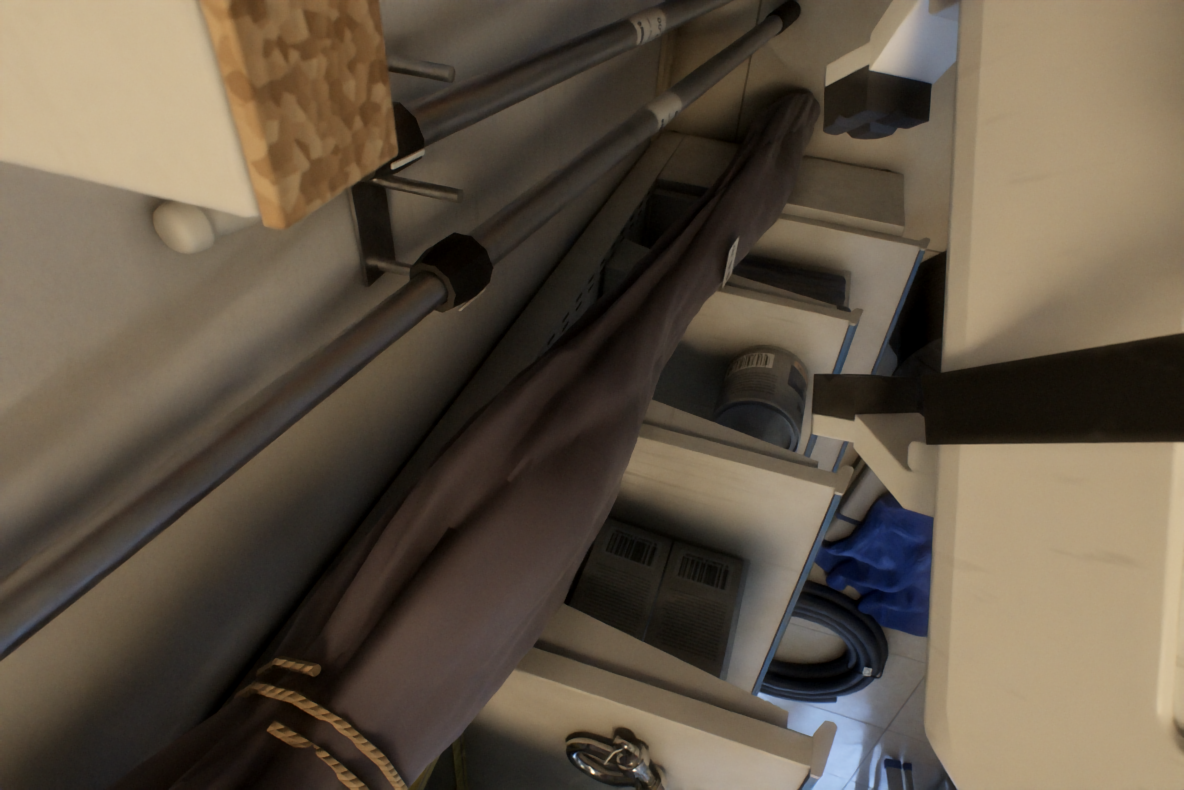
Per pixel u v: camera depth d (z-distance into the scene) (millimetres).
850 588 2074
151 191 62
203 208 338
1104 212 95
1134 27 91
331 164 64
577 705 539
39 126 61
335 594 404
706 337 1024
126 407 352
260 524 479
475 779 702
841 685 2249
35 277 294
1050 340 102
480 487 430
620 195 1145
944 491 120
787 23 1129
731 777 537
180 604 424
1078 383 92
